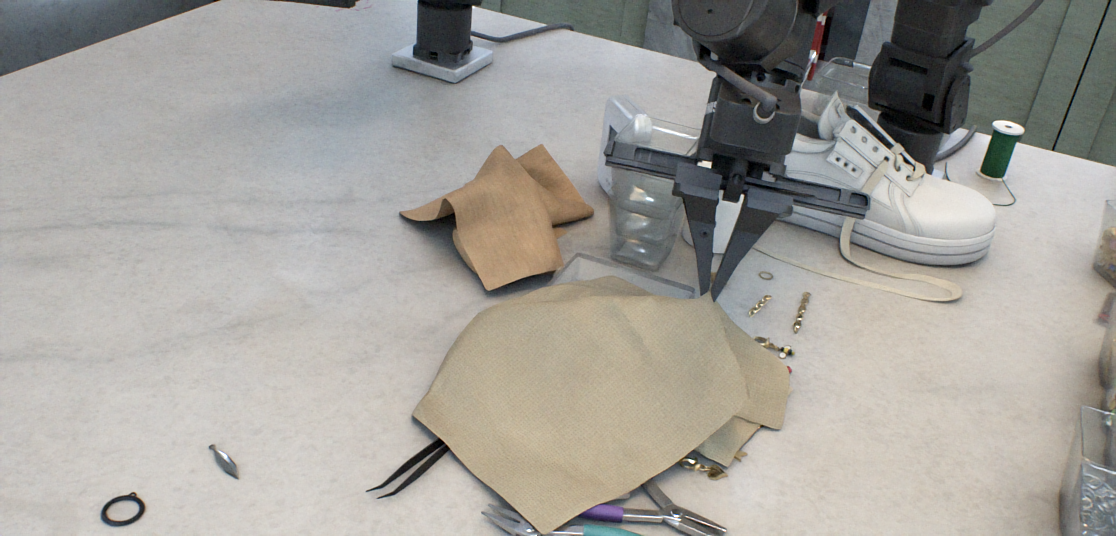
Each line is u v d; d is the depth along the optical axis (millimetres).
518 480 629
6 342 713
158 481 616
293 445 652
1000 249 949
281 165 967
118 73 1112
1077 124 2348
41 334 724
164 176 930
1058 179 1090
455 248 869
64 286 775
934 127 965
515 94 1157
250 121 1040
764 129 590
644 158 696
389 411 687
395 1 1389
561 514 606
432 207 912
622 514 614
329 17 1315
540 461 646
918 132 972
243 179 938
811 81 2552
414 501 620
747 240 675
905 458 692
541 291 767
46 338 721
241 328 750
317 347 739
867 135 905
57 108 1027
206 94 1086
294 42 1232
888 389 755
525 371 686
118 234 842
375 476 635
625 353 678
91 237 835
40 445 633
